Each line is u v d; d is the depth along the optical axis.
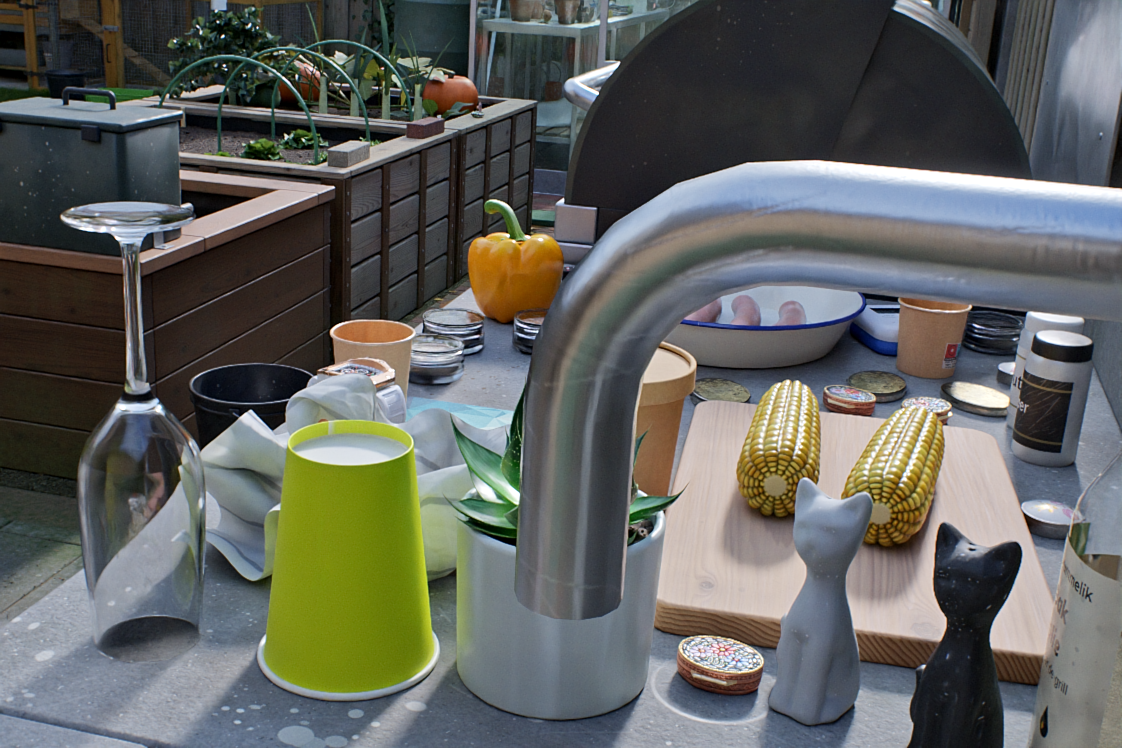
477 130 5.076
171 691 0.621
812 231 0.223
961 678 0.568
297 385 3.160
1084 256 0.213
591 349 0.239
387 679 0.628
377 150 4.273
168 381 3.064
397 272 4.417
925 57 1.346
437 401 1.013
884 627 0.681
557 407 0.244
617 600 0.262
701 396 1.039
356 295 4.097
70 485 3.067
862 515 0.601
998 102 1.341
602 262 0.237
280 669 0.631
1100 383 1.162
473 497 0.645
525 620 0.598
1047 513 0.845
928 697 0.579
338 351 0.950
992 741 0.582
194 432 3.215
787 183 0.225
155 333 2.981
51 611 0.685
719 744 0.604
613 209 1.460
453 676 0.647
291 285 3.636
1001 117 1.344
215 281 3.218
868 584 0.726
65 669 0.634
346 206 3.914
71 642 0.657
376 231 4.188
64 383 3.022
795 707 0.624
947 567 0.565
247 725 0.598
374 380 0.874
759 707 0.636
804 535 0.608
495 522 0.607
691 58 1.390
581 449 0.246
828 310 1.268
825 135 1.378
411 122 4.573
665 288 0.233
